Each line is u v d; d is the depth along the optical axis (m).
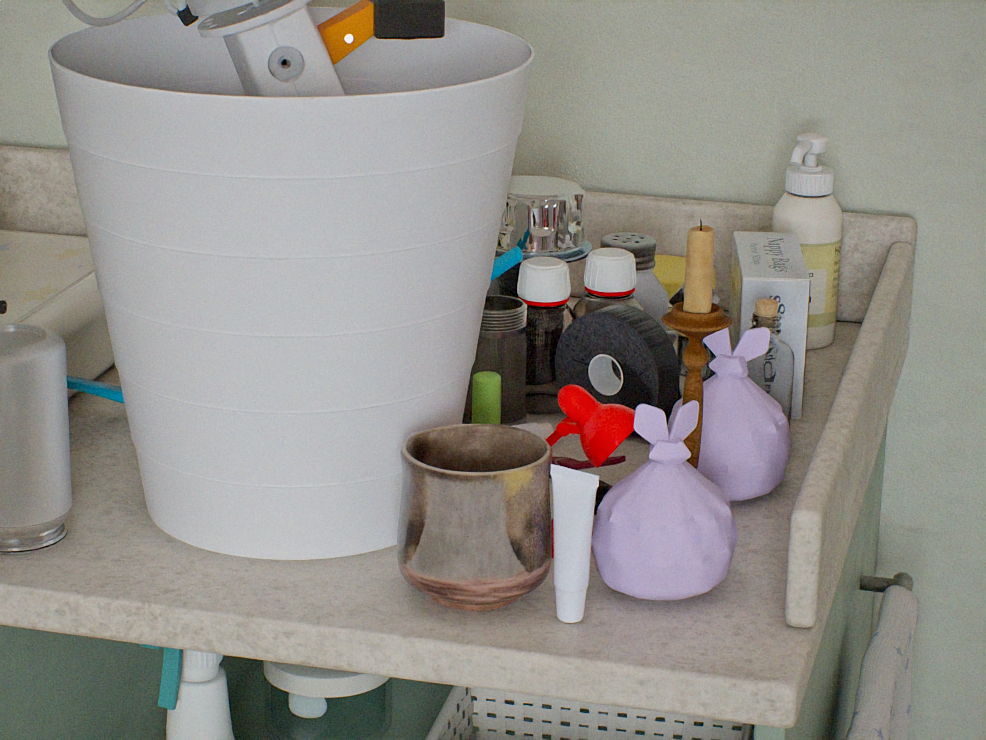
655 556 1.286
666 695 1.235
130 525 1.408
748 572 1.357
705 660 1.245
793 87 1.820
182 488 1.364
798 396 1.604
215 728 1.534
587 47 1.852
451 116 1.270
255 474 1.336
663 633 1.276
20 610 1.321
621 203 1.839
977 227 1.817
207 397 1.320
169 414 1.343
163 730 1.745
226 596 1.312
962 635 1.923
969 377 1.855
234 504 1.350
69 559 1.357
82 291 1.652
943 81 1.789
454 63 1.460
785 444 1.454
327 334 1.295
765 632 1.279
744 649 1.258
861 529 1.701
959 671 1.933
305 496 1.343
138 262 1.304
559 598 1.282
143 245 1.295
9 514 1.349
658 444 1.304
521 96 1.331
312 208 1.258
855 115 1.815
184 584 1.327
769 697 1.221
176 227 1.275
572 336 1.571
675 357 1.551
